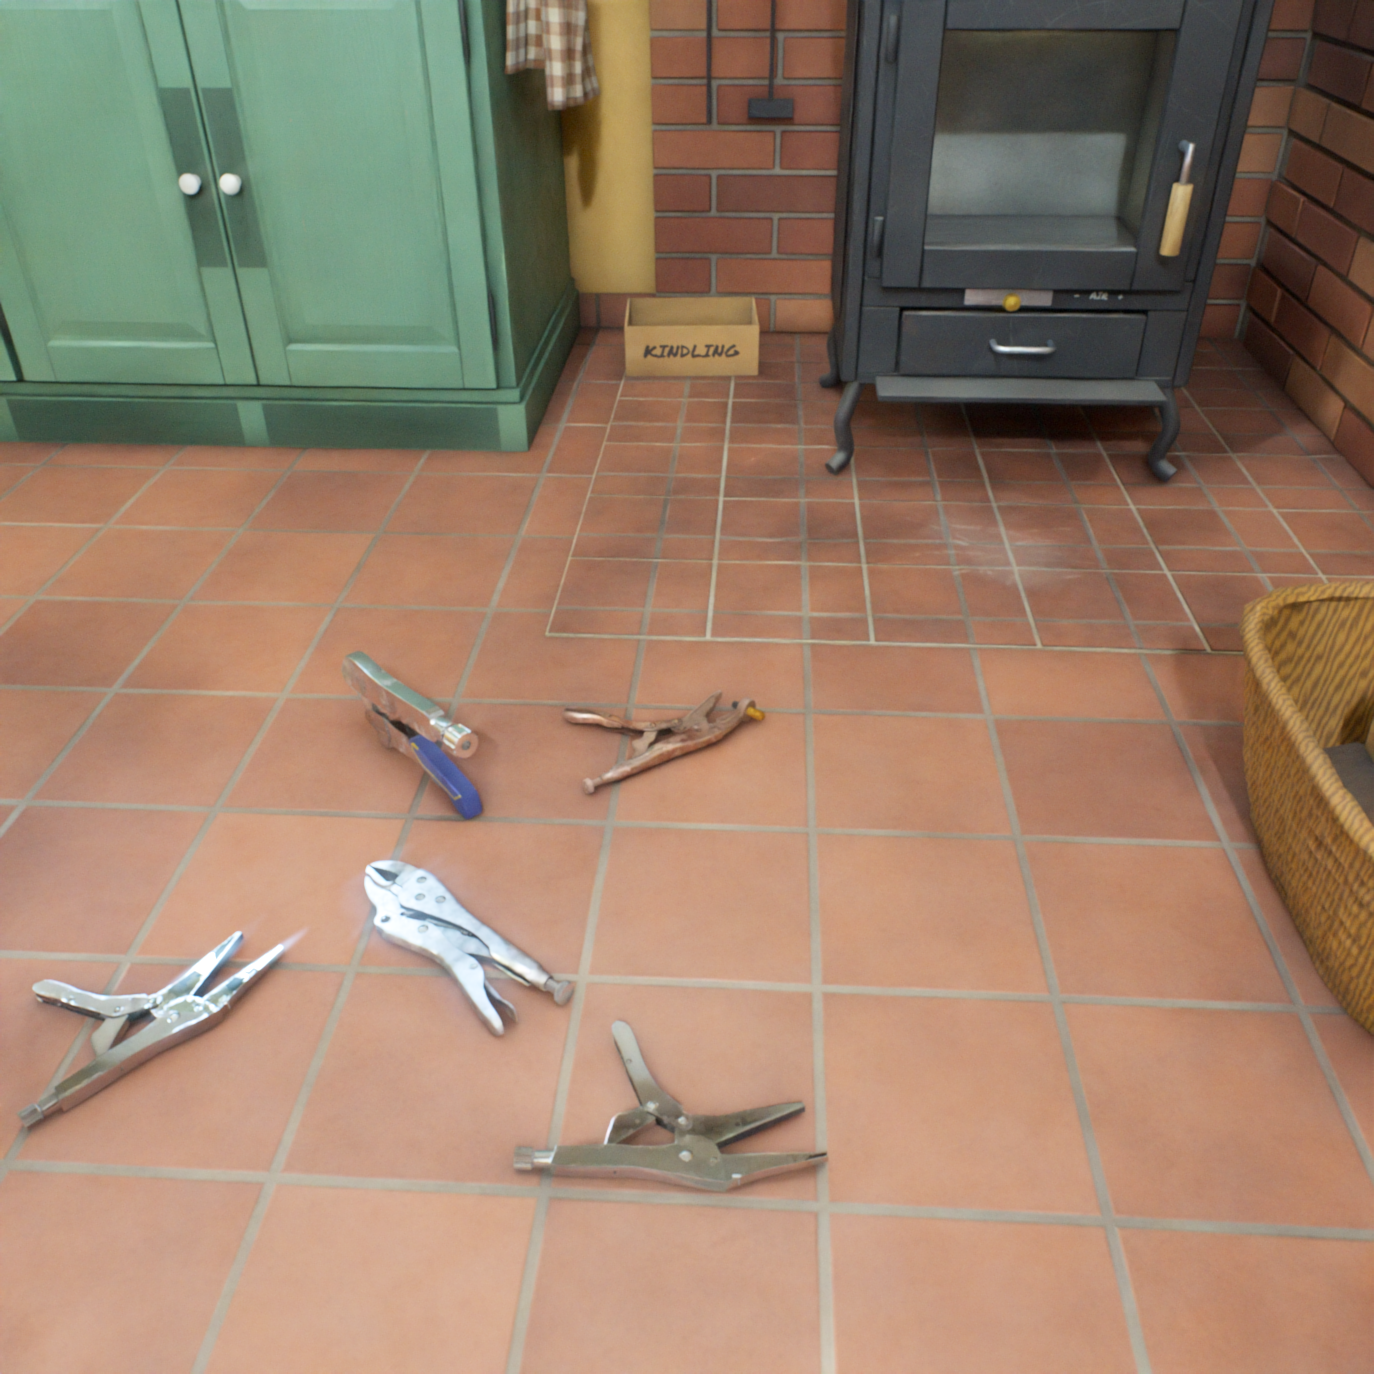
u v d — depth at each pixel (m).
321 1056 0.971
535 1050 0.974
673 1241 0.840
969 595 1.555
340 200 1.740
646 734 1.302
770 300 2.371
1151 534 1.689
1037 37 1.809
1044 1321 0.793
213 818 1.211
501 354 1.873
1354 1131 0.909
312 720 1.347
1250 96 1.534
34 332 1.876
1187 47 1.487
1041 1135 0.907
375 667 1.272
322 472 1.887
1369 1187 0.871
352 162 1.710
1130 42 1.805
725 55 2.136
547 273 2.140
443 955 1.041
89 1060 0.969
